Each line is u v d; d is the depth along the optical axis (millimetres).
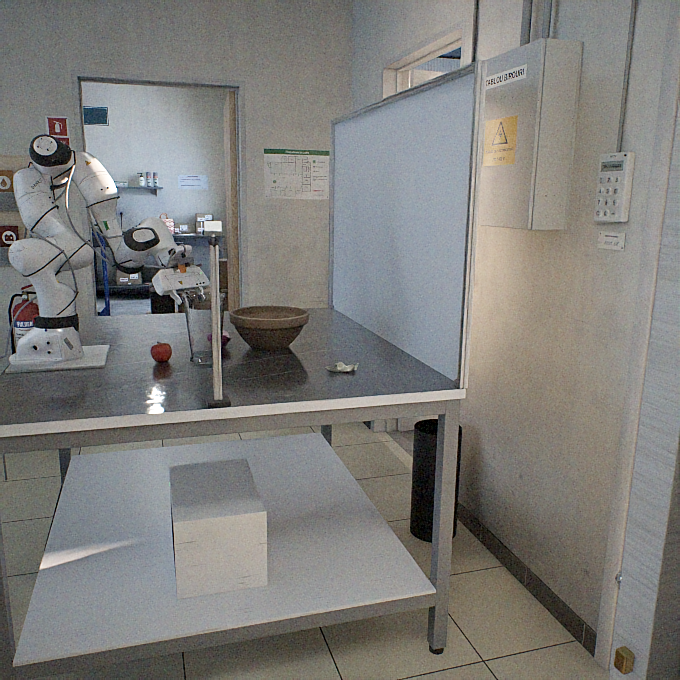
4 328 3681
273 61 3800
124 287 8576
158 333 2499
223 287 6739
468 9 2554
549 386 2169
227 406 1643
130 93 8702
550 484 2193
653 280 1691
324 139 3987
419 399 1790
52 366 1963
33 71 3451
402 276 2242
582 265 1974
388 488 3166
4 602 1591
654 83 1664
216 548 1895
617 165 1771
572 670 1956
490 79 2153
